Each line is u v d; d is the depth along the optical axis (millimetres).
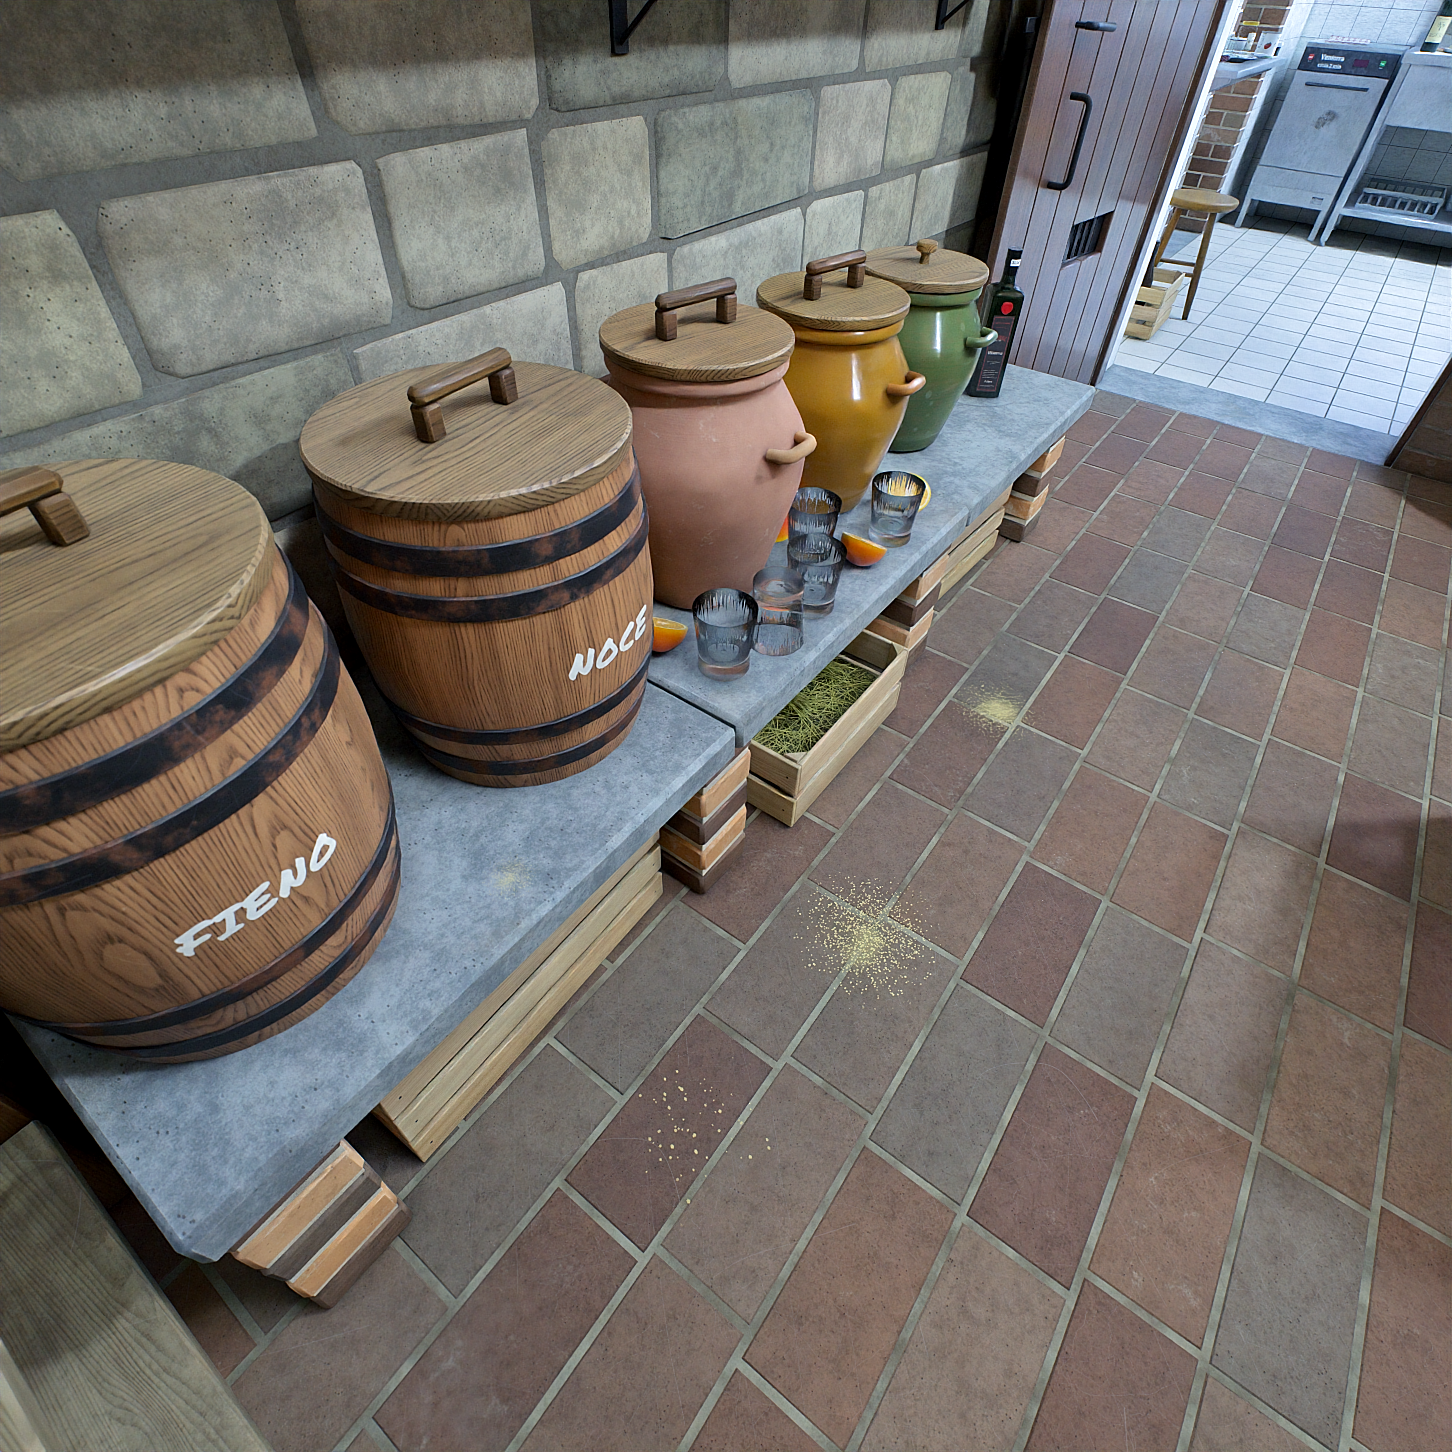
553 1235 968
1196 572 2078
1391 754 1612
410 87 840
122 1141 667
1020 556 2103
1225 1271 962
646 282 1244
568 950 1108
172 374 782
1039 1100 1101
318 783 629
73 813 486
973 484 1549
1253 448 2626
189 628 498
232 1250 709
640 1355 888
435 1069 942
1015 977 1234
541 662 810
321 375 897
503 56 905
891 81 1542
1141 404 2860
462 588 737
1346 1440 852
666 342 992
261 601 563
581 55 984
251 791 564
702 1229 978
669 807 982
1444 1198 1025
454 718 851
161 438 795
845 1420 853
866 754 1566
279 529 941
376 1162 1020
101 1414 659
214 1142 669
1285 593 2018
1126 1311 930
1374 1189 1032
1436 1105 1110
